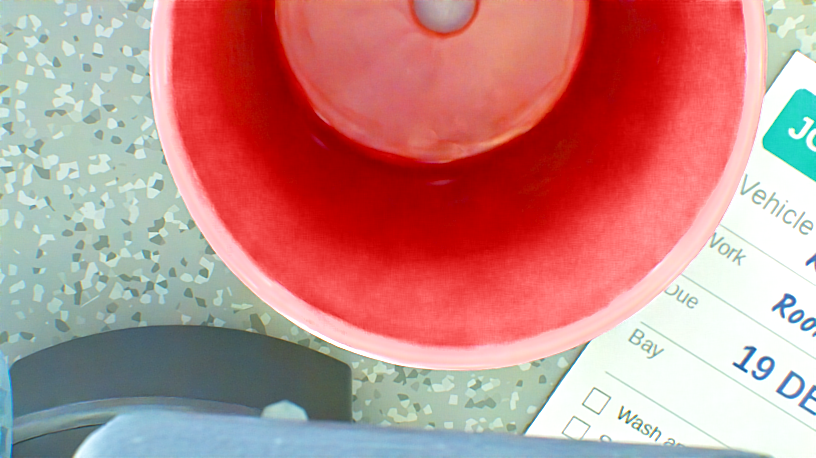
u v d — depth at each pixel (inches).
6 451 6.71
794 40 15.35
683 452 2.88
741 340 15.99
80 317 15.78
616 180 13.28
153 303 15.77
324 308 11.98
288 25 14.86
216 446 2.80
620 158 13.45
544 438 2.91
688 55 12.64
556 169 14.33
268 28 14.73
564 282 12.56
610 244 12.63
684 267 11.93
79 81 15.23
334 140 15.00
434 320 12.37
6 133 15.33
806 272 15.84
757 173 15.59
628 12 14.06
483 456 2.82
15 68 15.18
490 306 12.56
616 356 15.99
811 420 16.21
